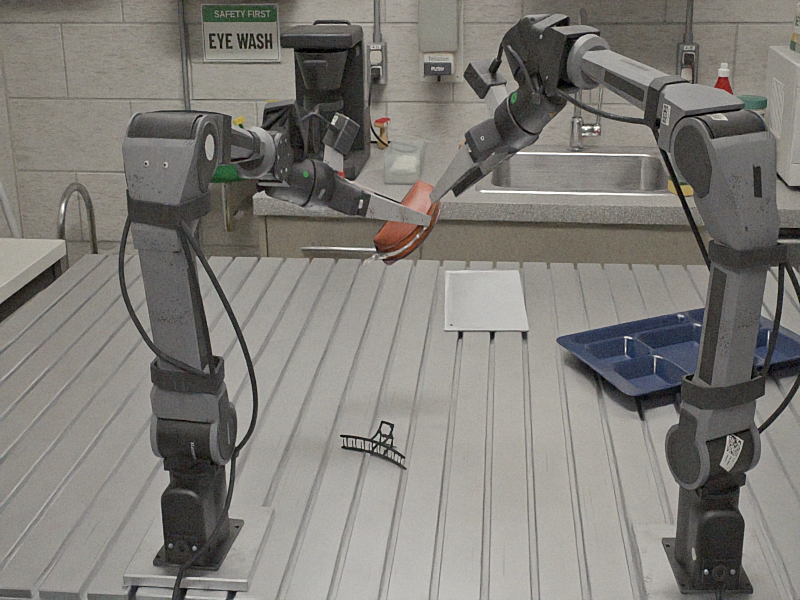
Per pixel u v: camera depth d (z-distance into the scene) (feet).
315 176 4.605
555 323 6.089
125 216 10.779
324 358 5.674
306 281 6.691
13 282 6.782
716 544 3.531
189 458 3.760
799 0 9.342
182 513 3.702
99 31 10.265
